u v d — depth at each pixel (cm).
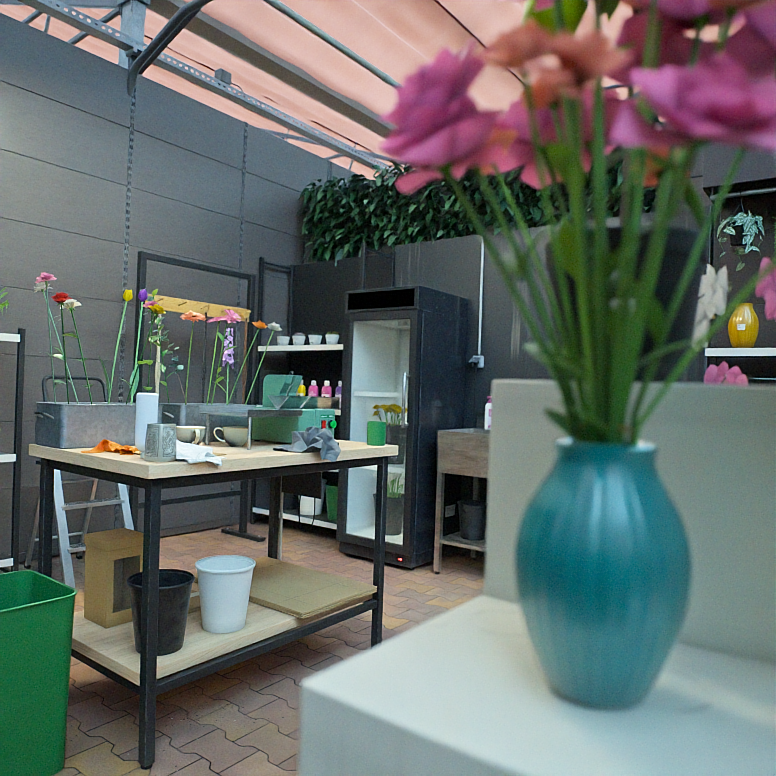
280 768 186.8
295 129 560.7
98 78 412.5
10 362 375.4
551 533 52.2
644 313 52.8
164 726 207.3
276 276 544.9
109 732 202.0
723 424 66.8
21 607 167.8
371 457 259.2
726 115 37.5
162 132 452.3
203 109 479.6
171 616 197.1
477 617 74.1
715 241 350.7
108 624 217.6
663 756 45.8
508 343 429.9
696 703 54.1
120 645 203.5
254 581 270.0
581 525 51.0
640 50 59.5
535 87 62.9
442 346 420.2
